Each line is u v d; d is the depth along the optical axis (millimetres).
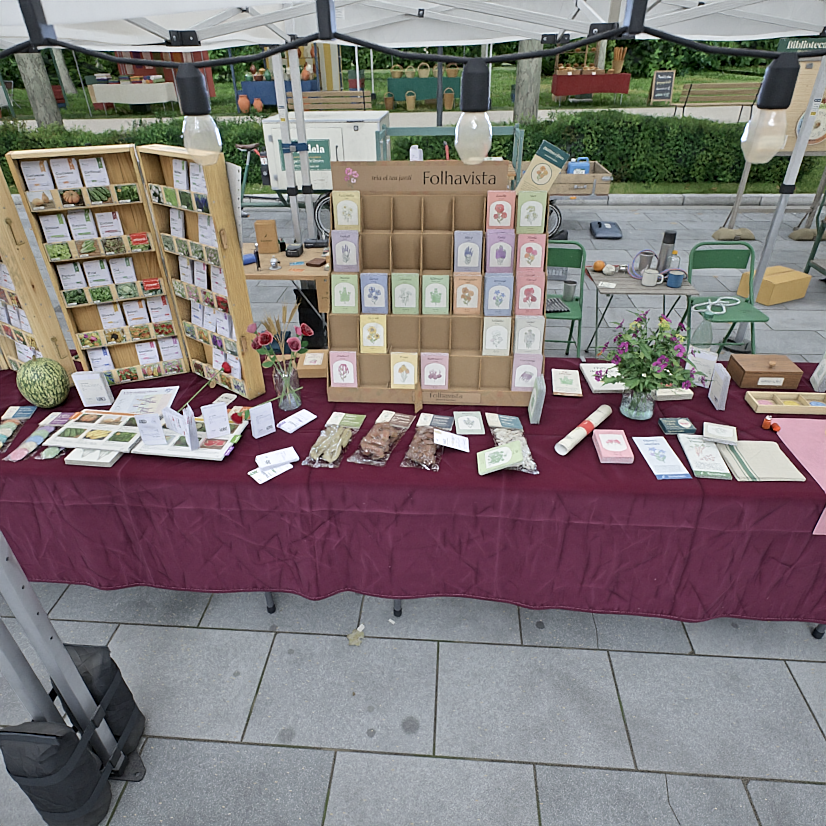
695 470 1680
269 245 3565
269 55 648
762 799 1613
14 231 1870
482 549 1784
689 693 1879
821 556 1702
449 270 2030
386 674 1953
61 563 1945
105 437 1843
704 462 1712
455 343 2024
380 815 1594
